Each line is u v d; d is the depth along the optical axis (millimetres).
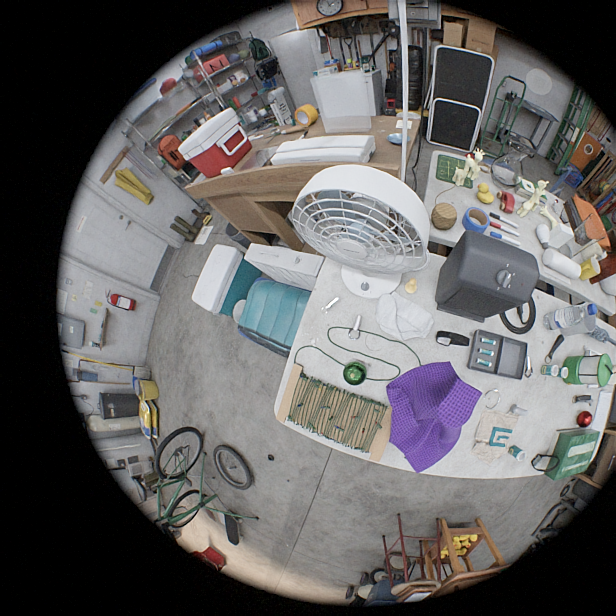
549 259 444
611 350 315
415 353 473
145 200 1101
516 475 299
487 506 676
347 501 884
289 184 535
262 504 888
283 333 916
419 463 382
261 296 973
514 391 399
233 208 809
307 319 548
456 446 384
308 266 846
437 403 320
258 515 837
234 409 1193
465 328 478
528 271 267
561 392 352
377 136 553
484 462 347
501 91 1076
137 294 1347
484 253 288
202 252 1770
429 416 328
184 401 1260
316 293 568
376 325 517
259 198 680
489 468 336
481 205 587
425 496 829
